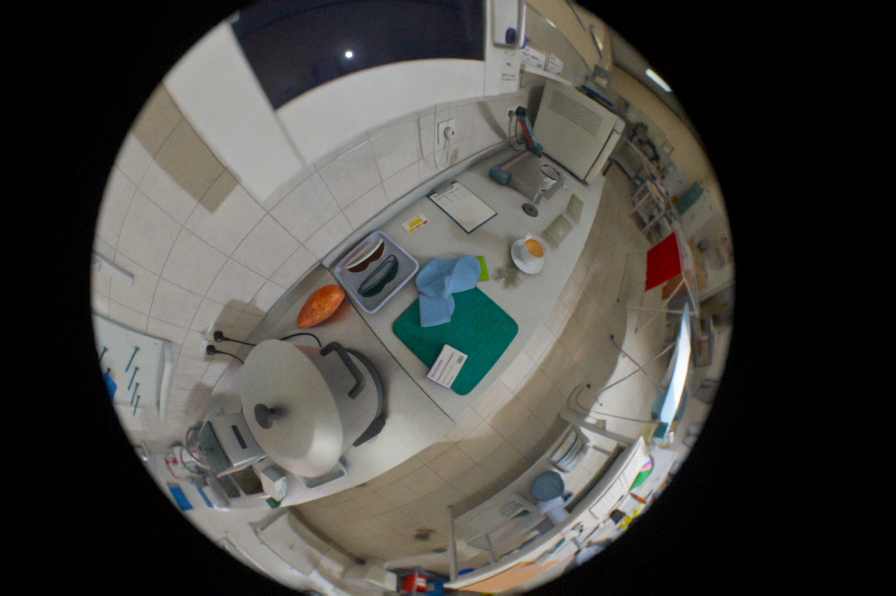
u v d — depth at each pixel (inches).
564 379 41.79
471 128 20.54
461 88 5.09
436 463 38.54
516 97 18.43
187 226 6.10
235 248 11.37
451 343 18.24
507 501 23.21
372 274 20.81
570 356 43.96
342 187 16.34
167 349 6.15
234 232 10.45
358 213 20.65
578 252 19.84
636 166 61.70
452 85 4.78
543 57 5.51
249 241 12.27
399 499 33.43
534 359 46.15
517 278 19.80
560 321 48.56
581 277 52.16
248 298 15.79
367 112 4.29
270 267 16.11
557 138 22.02
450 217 23.54
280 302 19.65
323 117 3.56
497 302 19.18
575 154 21.21
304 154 4.13
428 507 31.14
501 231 22.15
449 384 15.79
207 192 6.36
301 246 17.78
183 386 9.62
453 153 23.06
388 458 14.41
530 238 18.66
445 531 24.42
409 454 14.46
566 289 51.73
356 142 13.34
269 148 3.15
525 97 19.22
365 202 20.11
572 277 52.76
